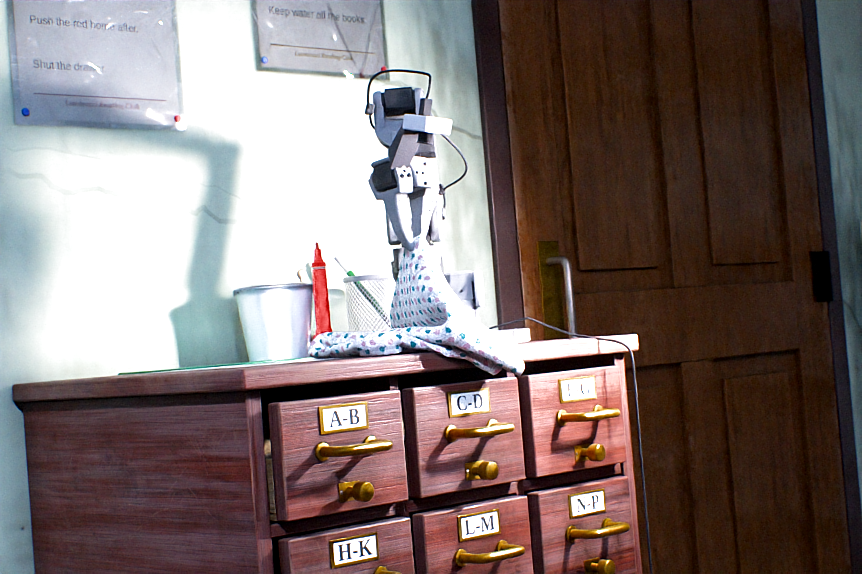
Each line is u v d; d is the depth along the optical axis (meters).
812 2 2.889
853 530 2.842
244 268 1.962
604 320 2.416
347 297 2.001
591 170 2.430
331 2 2.092
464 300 1.818
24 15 1.775
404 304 1.696
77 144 1.812
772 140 2.787
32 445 1.721
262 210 1.989
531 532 1.696
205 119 1.939
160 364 1.866
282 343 1.849
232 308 1.944
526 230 2.311
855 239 2.944
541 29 2.370
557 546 1.702
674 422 2.532
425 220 1.682
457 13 2.259
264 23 2.011
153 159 1.882
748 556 2.629
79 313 1.796
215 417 1.483
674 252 2.550
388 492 1.541
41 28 1.788
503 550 1.597
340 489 1.499
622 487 1.784
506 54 2.312
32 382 1.748
